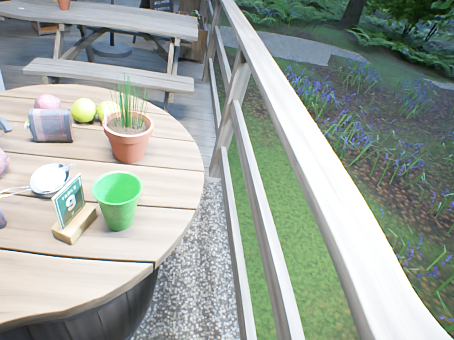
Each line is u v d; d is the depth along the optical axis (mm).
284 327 707
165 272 1432
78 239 507
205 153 2282
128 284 474
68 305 413
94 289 443
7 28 3758
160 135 809
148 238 537
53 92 885
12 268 435
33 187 550
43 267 451
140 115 660
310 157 673
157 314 1265
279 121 795
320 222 537
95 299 434
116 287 455
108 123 661
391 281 431
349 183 620
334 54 5455
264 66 1139
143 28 2189
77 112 744
